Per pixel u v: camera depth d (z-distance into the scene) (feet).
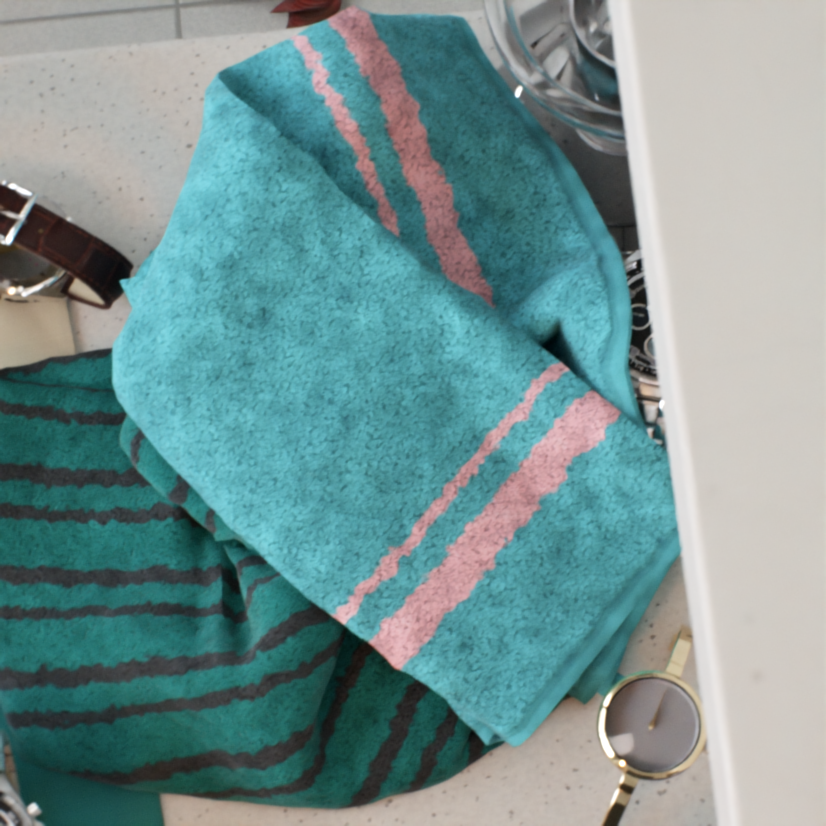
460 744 2.594
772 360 1.287
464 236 2.637
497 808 2.622
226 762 2.551
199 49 2.852
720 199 1.310
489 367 2.556
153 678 2.547
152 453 2.631
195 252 2.536
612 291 2.548
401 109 2.596
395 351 2.546
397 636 2.513
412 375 2.547
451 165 2.638
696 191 1.311
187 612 2.590
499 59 2.848
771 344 1.289
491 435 2.569
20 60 2.849
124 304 2.770
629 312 2.539
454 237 2.630
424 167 2.615
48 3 6.063
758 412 1.279
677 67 1.330
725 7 1.339
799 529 1.263
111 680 2.569
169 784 2.581
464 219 2.640
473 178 2.652
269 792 2.549
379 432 2.529
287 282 2.540
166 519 2.637
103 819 2.612
